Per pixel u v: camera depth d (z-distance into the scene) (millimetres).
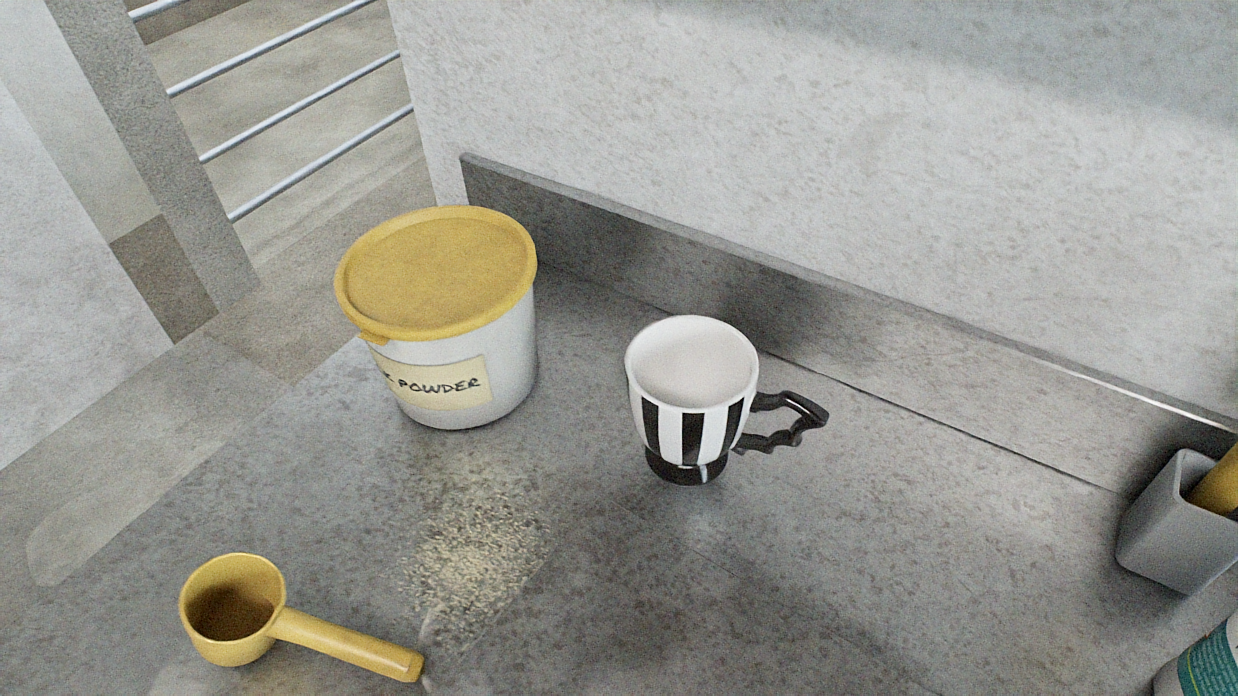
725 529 538
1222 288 429
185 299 1945
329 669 474
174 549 540
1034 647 468
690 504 554
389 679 469
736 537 533
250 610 494
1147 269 447
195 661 480
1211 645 392
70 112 1542
